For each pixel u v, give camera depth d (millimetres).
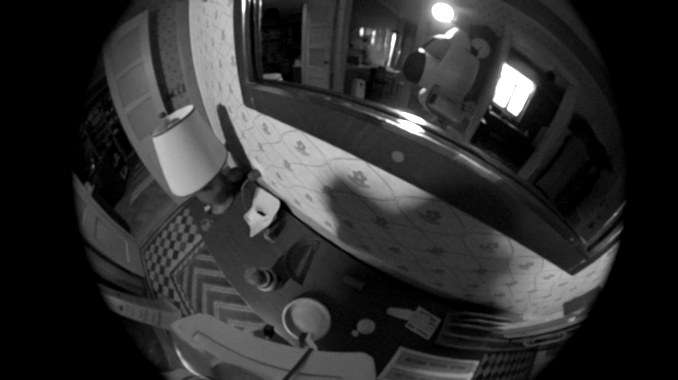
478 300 233
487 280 176
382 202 213
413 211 189
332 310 303
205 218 414
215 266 838
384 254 315
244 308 681
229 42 185
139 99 351
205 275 746
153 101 494
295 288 334
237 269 330
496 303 198
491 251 144
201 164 287
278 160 327
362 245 347
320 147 218
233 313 618
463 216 147
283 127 241
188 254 801
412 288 383
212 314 534
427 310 301
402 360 187
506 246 124
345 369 56
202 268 776
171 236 831
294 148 259
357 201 245
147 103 448
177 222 965
